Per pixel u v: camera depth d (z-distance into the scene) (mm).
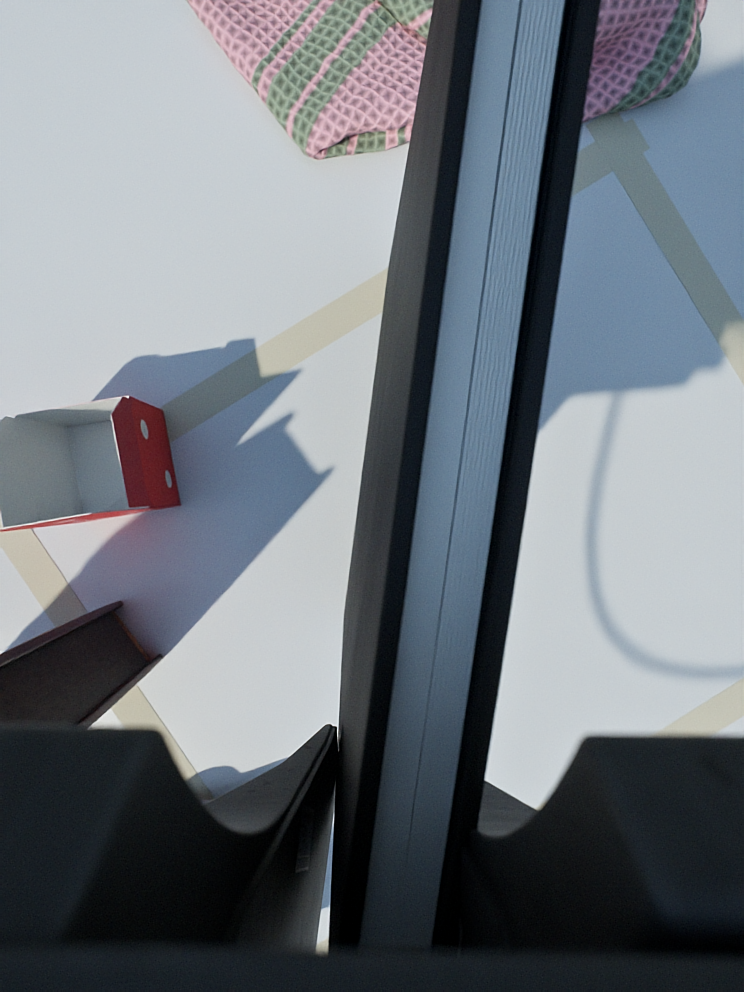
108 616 298
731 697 327
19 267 307
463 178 69
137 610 314
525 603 322
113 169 308
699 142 318
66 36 305
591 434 321
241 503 315
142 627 315
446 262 67
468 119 69
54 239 308
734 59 318
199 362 312
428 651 70
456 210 69
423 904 71
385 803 70
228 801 82
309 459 315
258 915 59
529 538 321
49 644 240
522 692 323
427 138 95
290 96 294
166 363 311
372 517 120
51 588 312
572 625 323
